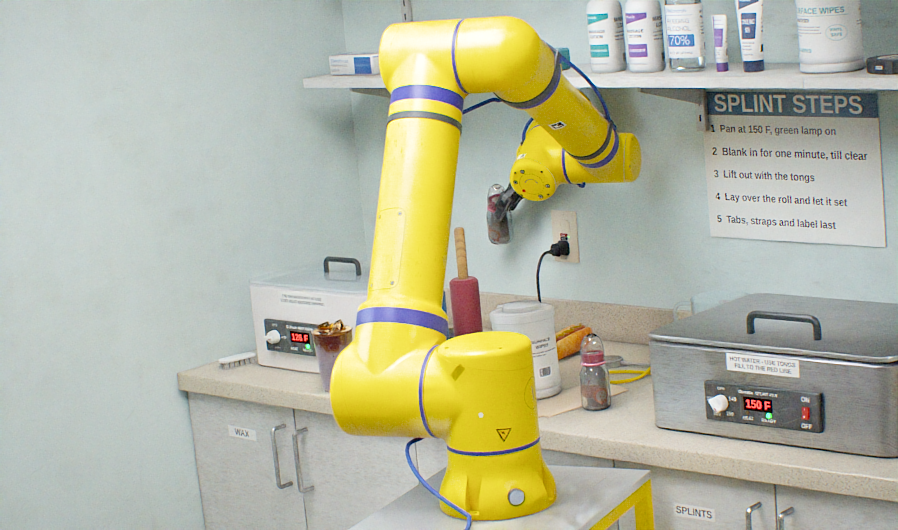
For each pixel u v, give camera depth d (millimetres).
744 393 3402
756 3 3682
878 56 3556
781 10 3834
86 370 4191
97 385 4214
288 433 4177
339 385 3366
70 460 4172
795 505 3306
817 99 3815
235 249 4476
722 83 3675
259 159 4512
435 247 3428
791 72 3644
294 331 4234
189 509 4421
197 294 4403
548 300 4379
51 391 4126
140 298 4287
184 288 4375
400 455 3952
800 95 3840
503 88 3492
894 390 3219
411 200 3432
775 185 3925
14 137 4020
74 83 4122
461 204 4532
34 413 4097
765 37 3873
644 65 3856
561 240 4333
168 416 4362
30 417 4090
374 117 4669
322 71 4637
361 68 4380
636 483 3417
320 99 4638
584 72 3984
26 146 4043
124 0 4203
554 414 3724
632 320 4225
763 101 3904
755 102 3917
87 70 4144
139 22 4236
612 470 3495
